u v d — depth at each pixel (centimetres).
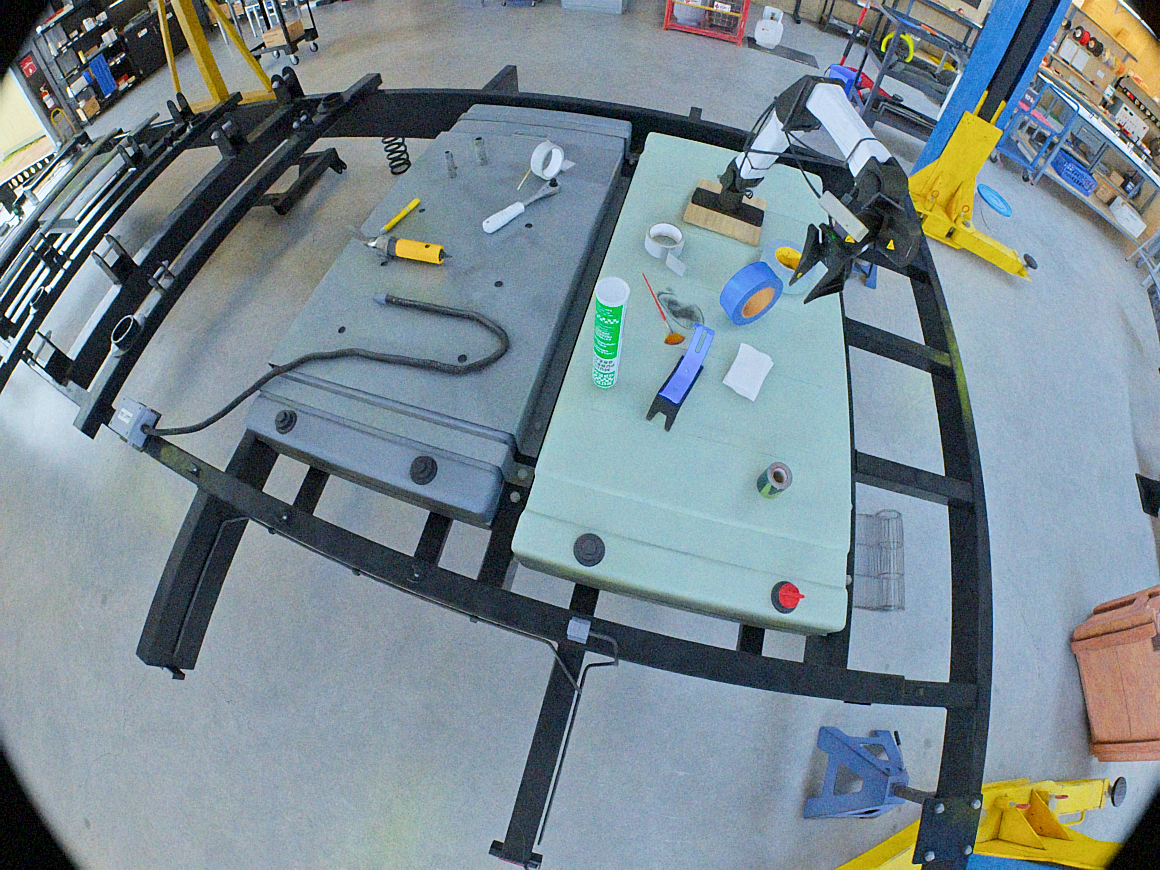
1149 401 166.2
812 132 249.5
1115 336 191.2
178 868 64.9
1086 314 196.3
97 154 177.7
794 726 102.4
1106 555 120.6
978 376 161.5
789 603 63.3
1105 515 129.6
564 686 68.2
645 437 78.8
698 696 107.0
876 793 76.3
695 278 97.2
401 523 126.0
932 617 115.1
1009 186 264.0
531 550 69.2
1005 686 101.7
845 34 411.6
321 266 174.9
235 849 74.1
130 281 96.9
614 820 91.4
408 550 122.4
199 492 72.4
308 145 121.3
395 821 87.2
